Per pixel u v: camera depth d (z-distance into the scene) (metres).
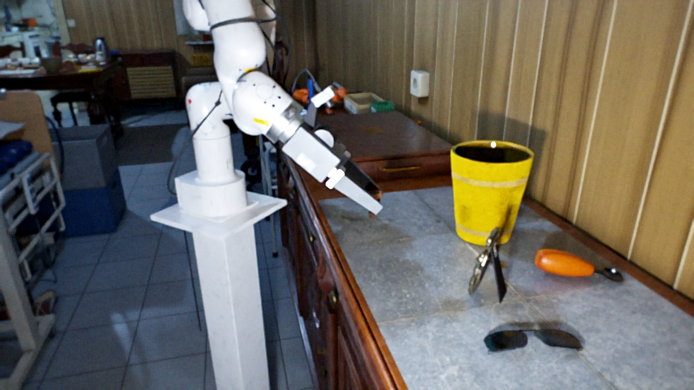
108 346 2.007
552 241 0.931
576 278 0.808
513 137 1.201
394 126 1.512
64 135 3.072
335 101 2.108
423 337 0.670
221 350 1.219
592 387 0.582
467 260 0.866
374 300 0.753
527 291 0.773
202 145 1.009
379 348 0.656
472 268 0.840
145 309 2.246
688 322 0.696
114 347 2.001
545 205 1.102
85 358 1.940
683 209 0.758
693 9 0.707
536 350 0.643
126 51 6.009
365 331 0.689
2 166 2.129
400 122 1.560
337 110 2.052
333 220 1.028
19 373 1.732
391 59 2.033
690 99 0.727
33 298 2.336
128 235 2.958
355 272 0.831
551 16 1.014
